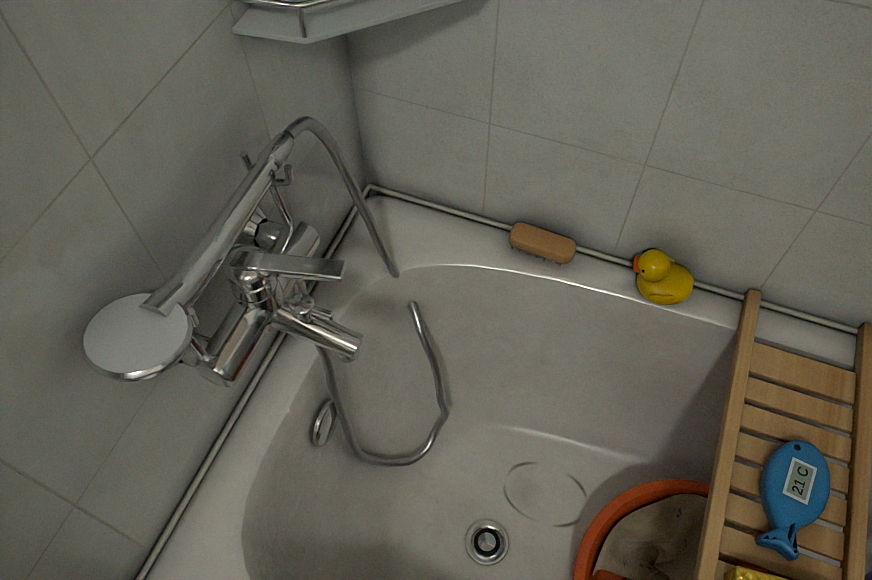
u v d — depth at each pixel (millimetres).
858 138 703
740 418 839
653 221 910
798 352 924
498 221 1032
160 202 604
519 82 807
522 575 1146
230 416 871
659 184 854
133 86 528
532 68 784
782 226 835
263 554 833
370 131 976
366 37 839
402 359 1139
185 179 628
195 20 573
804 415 852
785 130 727
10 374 500
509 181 952
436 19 779
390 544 1155
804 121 710
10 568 565
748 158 773
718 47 680
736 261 913
